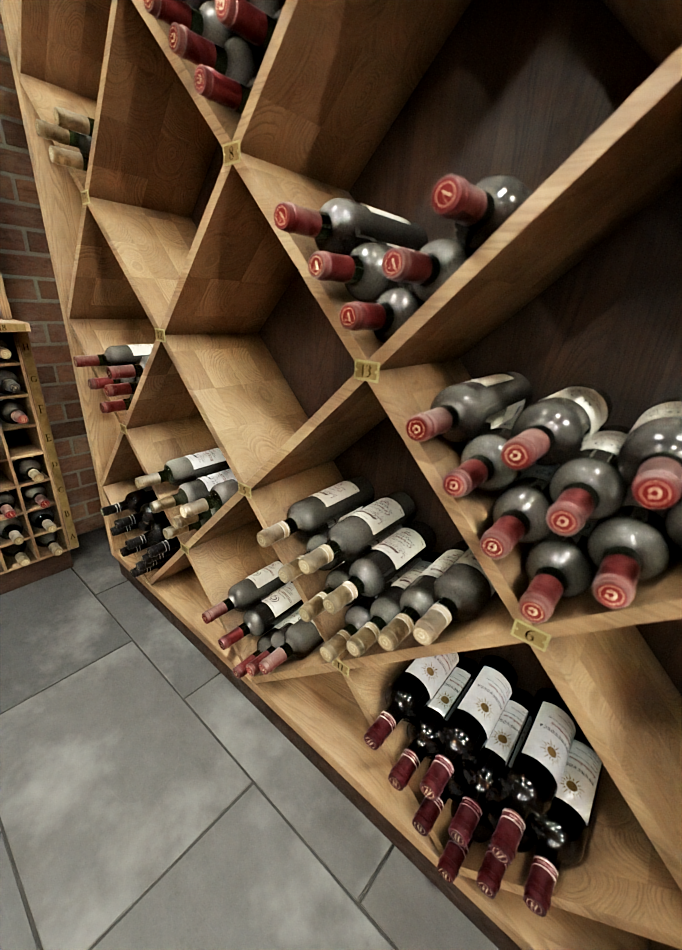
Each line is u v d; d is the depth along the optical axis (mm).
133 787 893
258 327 990
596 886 541
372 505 778
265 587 1053
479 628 540
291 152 610
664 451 361
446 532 806
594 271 539
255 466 820
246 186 622
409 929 710
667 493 308
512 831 544
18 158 1289
